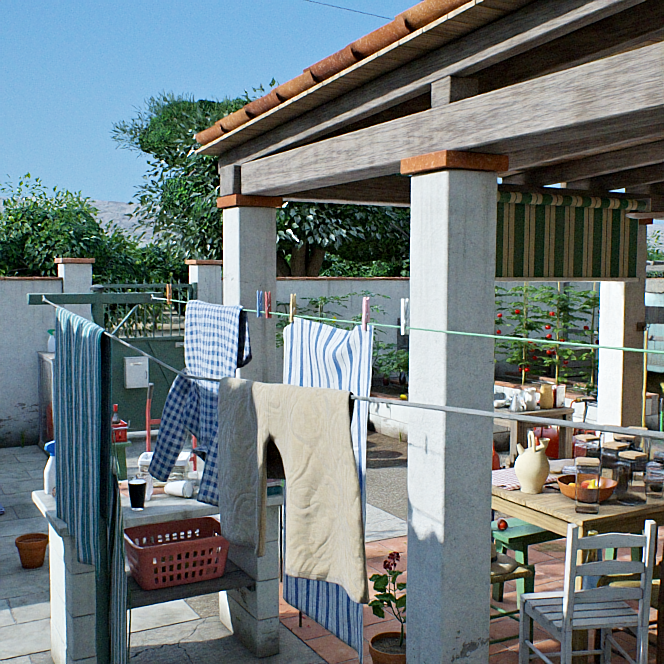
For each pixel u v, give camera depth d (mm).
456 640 3216
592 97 2462
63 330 2646
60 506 2775
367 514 6366
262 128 4468
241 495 1378
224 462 1433
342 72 3510
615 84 2385
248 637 4063
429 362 3189
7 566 5208
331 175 3875
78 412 2462
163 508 3686
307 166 4075
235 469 1385
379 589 3605
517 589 4526
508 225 5731
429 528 3223
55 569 3835
